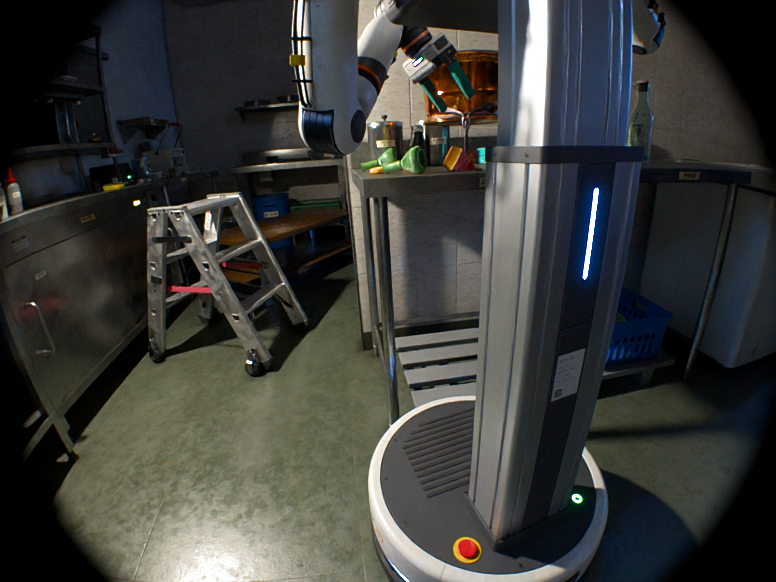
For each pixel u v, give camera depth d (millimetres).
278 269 1854
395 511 678
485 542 604
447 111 955
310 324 2045
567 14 318
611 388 1356
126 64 2602
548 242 385
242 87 3633
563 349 453
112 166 1753
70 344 1248
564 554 567
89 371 1342
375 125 1201
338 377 1549
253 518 932
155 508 949
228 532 889
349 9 439
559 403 491
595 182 378
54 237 1197
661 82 1470
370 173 1059
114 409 1379
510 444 497
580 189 374
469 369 1382
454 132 1435
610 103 368
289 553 837
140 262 1889
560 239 389
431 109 1000
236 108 3429
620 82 364
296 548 850
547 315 422
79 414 1341
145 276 1930
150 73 3038
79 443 1182
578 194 375
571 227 388
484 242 477
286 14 3432
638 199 1673
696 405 1203
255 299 1681
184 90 3543
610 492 930
